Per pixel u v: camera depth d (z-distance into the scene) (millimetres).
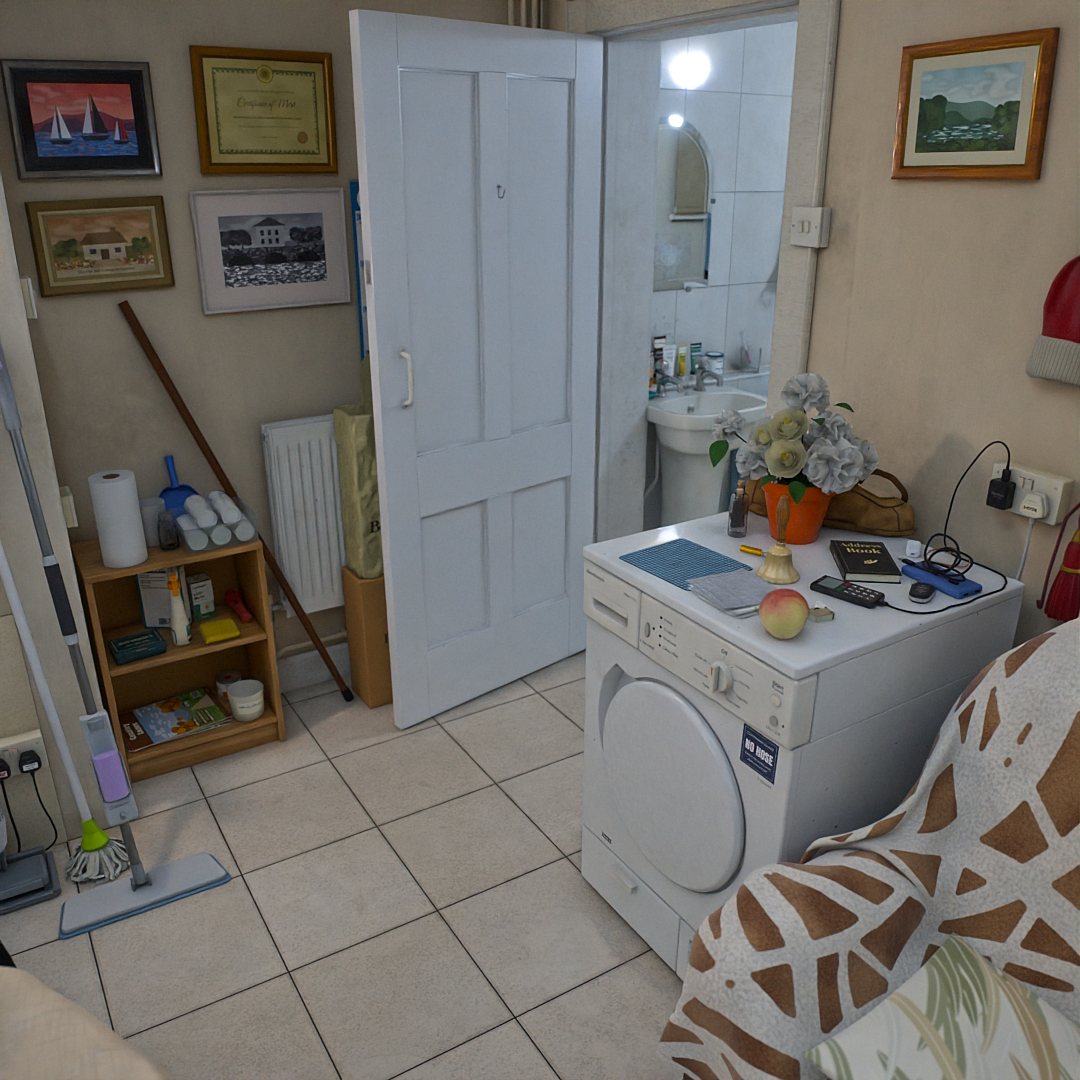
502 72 2460
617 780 2009
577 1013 1921
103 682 2501
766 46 3289
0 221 1905
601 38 2642
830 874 1461
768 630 1560
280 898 2225
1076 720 1401
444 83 2370
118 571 2411
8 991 1008
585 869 2250
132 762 2601
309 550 2893
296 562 2877
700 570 1827
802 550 1925
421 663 2856
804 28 2032
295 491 2807
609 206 2874
